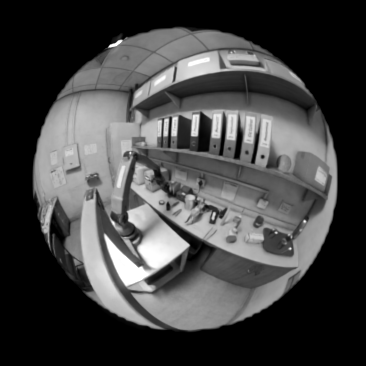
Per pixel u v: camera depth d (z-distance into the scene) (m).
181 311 0.273
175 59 0.566
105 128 1.340
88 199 0.105
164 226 0.634
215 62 0.289
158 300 0.403
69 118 0.515
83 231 0.054
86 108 0.761
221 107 0.660
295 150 0.371
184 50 0.372
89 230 0.060
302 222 0.302
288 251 0.269
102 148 1.447
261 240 0.448
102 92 0.850
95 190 0.134
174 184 1.122
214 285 0.632
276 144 0.481
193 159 1.026
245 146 0.461
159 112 1.118
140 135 1.564
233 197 0.849
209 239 0.568
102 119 1.194
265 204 0.626
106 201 1.799
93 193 0.124
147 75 0.897
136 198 1.202
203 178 1.016
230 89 0.510
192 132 0.649
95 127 1.140
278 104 0.330
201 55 0.288
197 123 0.599
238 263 0.452
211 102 0.692
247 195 0.761
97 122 1.130
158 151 1.351
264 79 0.206
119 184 0.395
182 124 0.748
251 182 0.710
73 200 1.015
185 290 0.588
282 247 0.337
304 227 0.264
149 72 0.817
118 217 0.359
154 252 0.427
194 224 0.705
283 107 0.309
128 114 1.512
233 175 0.805
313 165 0.178
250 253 0.408
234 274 0.502
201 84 0.528
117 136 1.204
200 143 0.677
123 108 1.465
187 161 1.083
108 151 1.466
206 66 0.341
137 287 0.512
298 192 0.407
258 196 0.691
